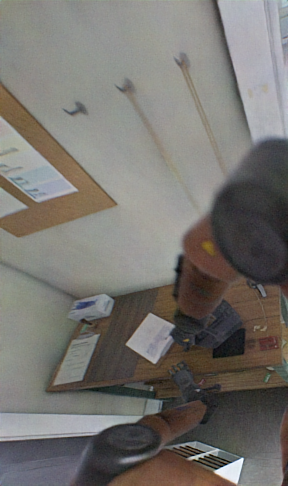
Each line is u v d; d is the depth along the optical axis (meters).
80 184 0.671
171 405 1.758
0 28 0.414
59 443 1.083
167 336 0.959
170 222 0.823
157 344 0.951
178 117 0.547
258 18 0.411
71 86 0.488
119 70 0.471
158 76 0.482
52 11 0.401
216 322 0.660
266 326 0.858
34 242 0.872
